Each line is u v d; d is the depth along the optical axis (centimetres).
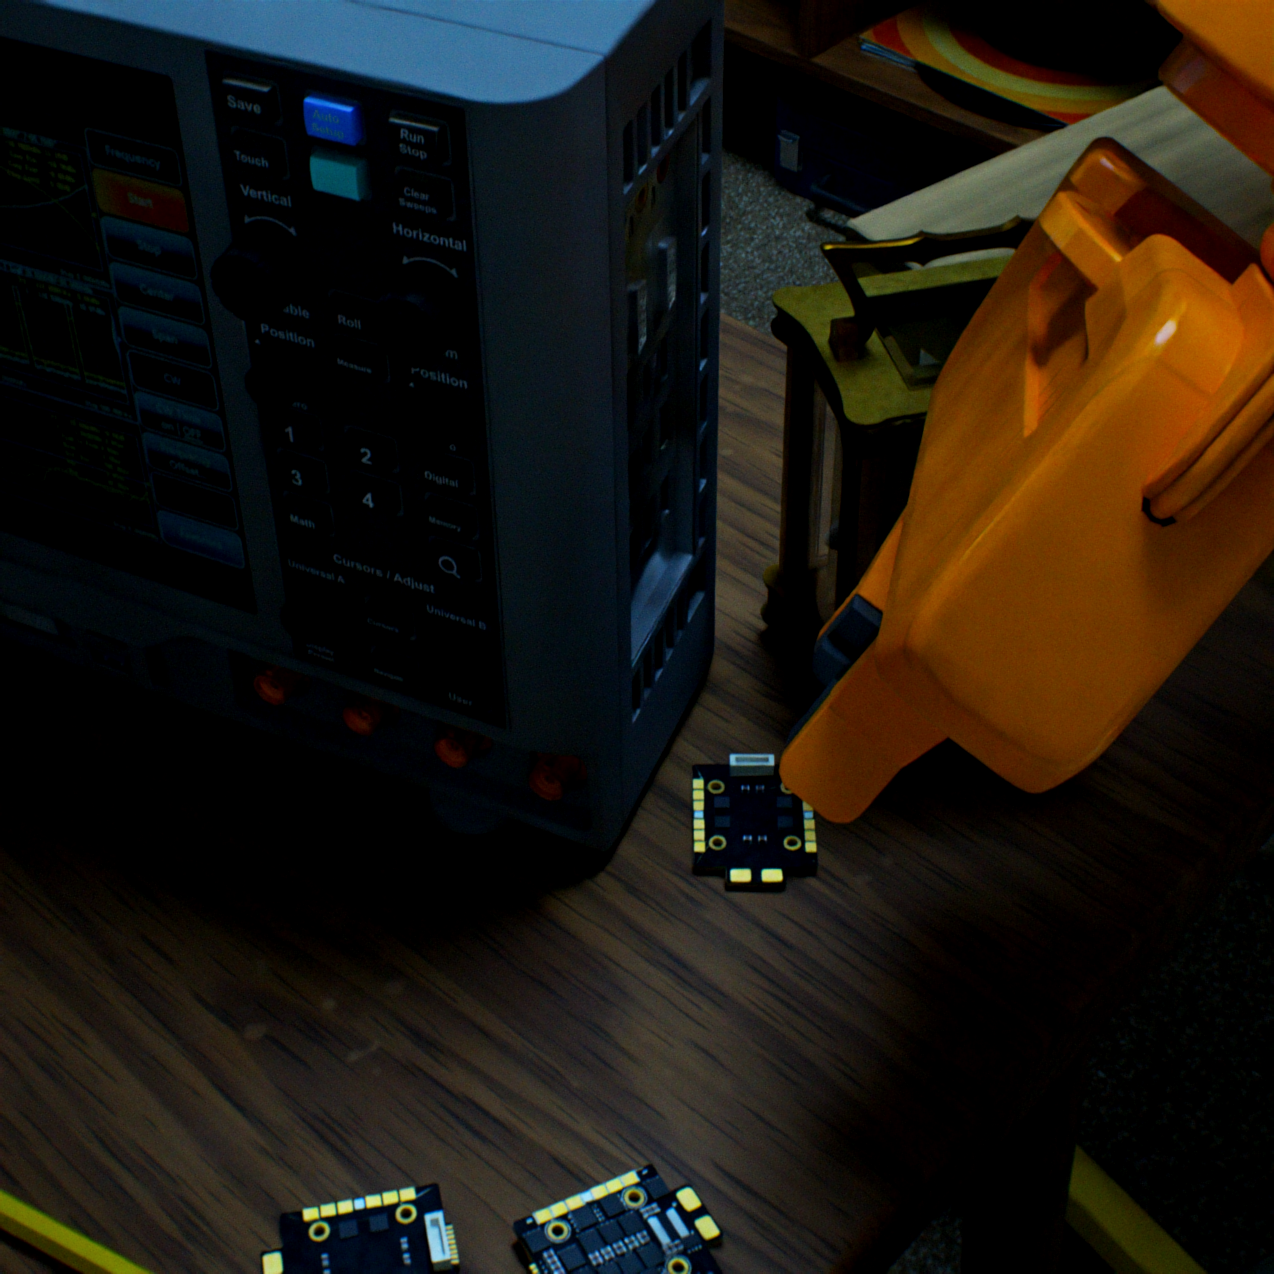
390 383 48.7
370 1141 52.1
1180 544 31.9
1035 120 198.7
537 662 52.3
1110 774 60.6
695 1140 51.9
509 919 57.2
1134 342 32.2
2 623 64.1
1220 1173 134.9
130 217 49.5
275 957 56.4
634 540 55.5
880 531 56.1
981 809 59.8
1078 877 57.8
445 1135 52.1
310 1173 51.4
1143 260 36.3
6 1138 52.3
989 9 214.8
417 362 46.1
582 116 44.1
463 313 46.0
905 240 54.2
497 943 56.6
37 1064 54.0
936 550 34.7
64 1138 52.3
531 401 47.5
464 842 59.2
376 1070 53.6
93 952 56.6
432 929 57.0
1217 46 36.2
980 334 49.3
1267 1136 136.8
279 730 61.0
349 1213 50.2
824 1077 53.2
